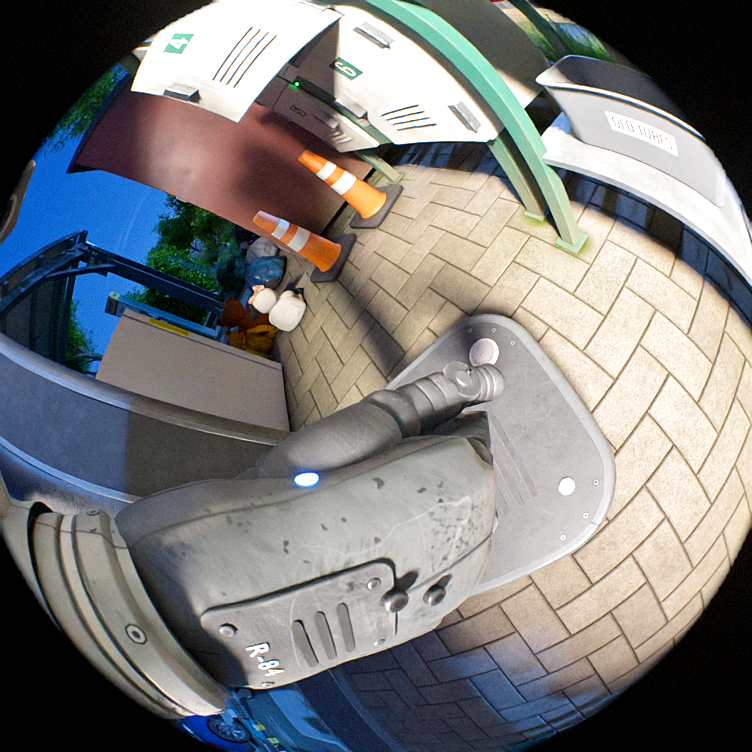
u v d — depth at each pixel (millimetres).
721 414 187
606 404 422
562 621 307
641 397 364
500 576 277
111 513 110
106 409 149
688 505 205
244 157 984
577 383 479
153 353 855
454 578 60
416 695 396
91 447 122
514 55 228
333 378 1067
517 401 344
